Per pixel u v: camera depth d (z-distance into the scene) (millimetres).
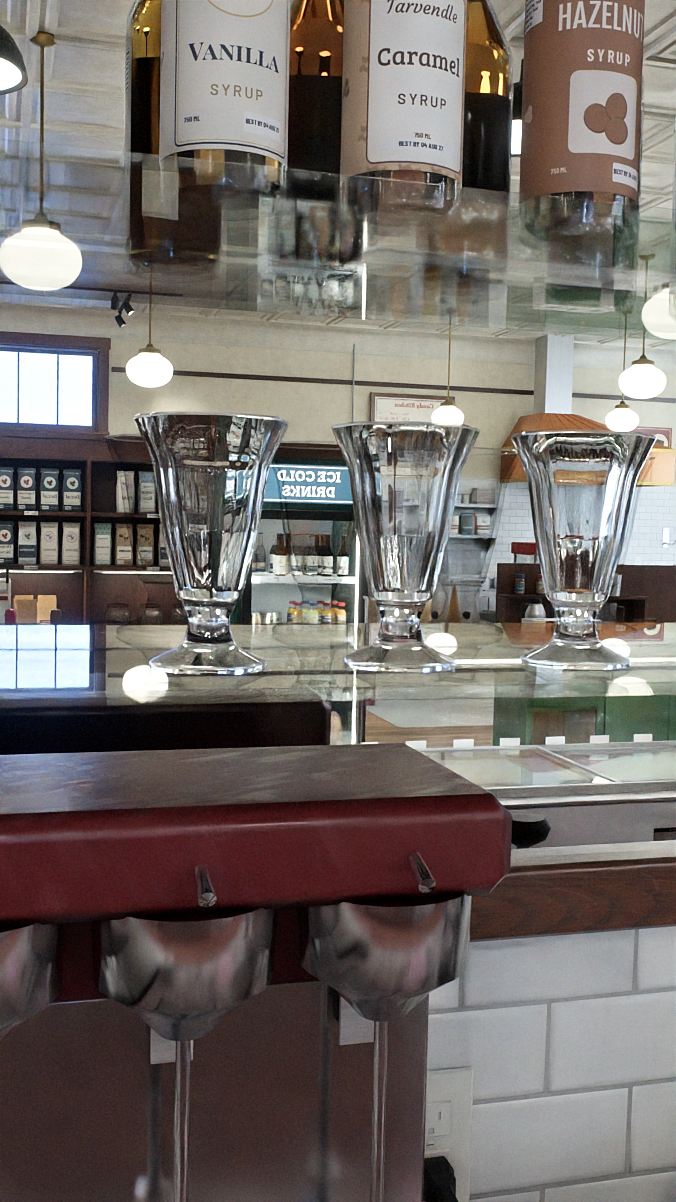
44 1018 672
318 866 604
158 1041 675
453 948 633
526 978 955
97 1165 686
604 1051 978
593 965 970
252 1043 706
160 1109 694
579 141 754
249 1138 710
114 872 576
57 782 642
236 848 591
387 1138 734
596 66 751
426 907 618
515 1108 960
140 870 579
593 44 750
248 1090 708
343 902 619
